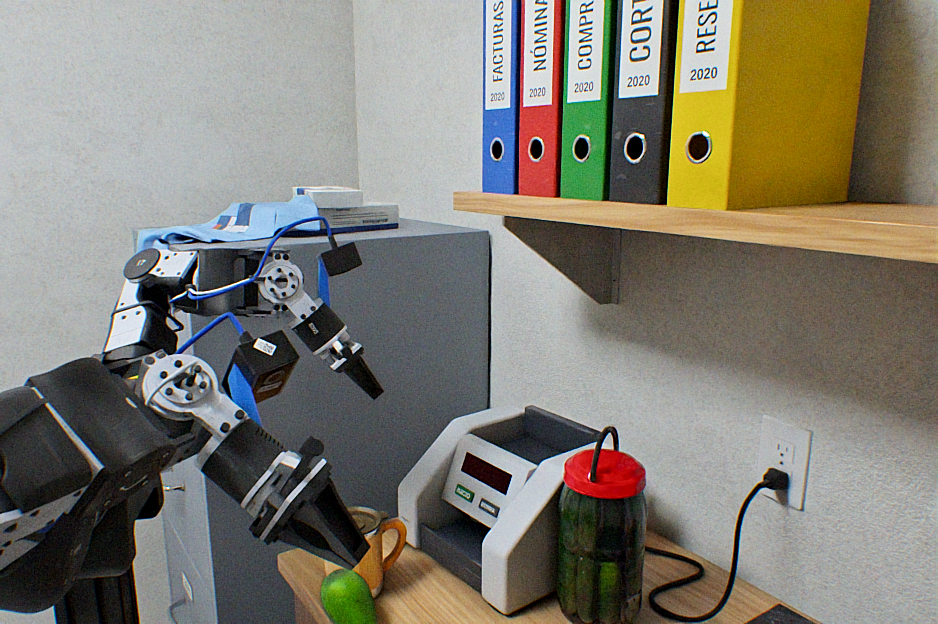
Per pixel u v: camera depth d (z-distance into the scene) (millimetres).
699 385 1122
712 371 1099
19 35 1523
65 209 1632
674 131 765
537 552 1000
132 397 528
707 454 1126
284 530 570
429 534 1126
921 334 843
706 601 1028
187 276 953
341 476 1428
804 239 654
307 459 525
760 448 1039
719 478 1113
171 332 960
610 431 949
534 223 1124
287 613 1417
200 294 908
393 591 1051
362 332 1394
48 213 1615
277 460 548
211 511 1289
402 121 1780
